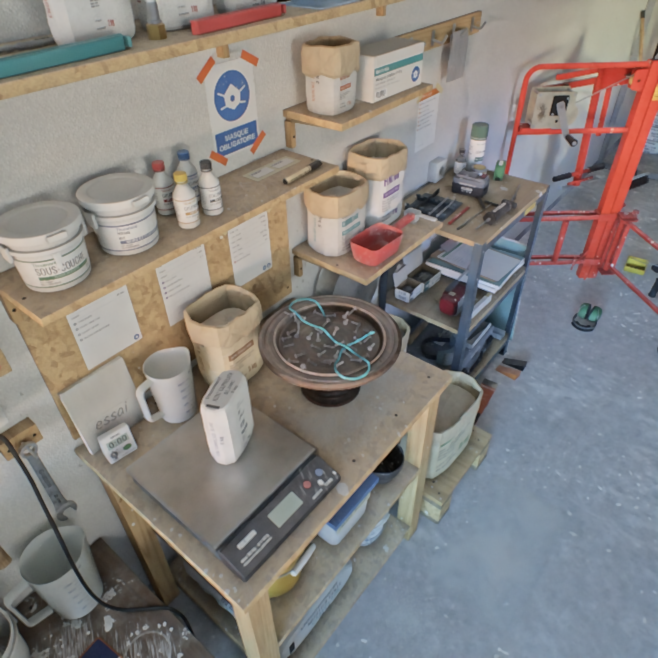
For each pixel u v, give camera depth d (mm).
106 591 1368
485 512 2014
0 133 899
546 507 2024
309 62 1275
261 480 1136
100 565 1422
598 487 2088
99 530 1479
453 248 2398
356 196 1521
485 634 1684
